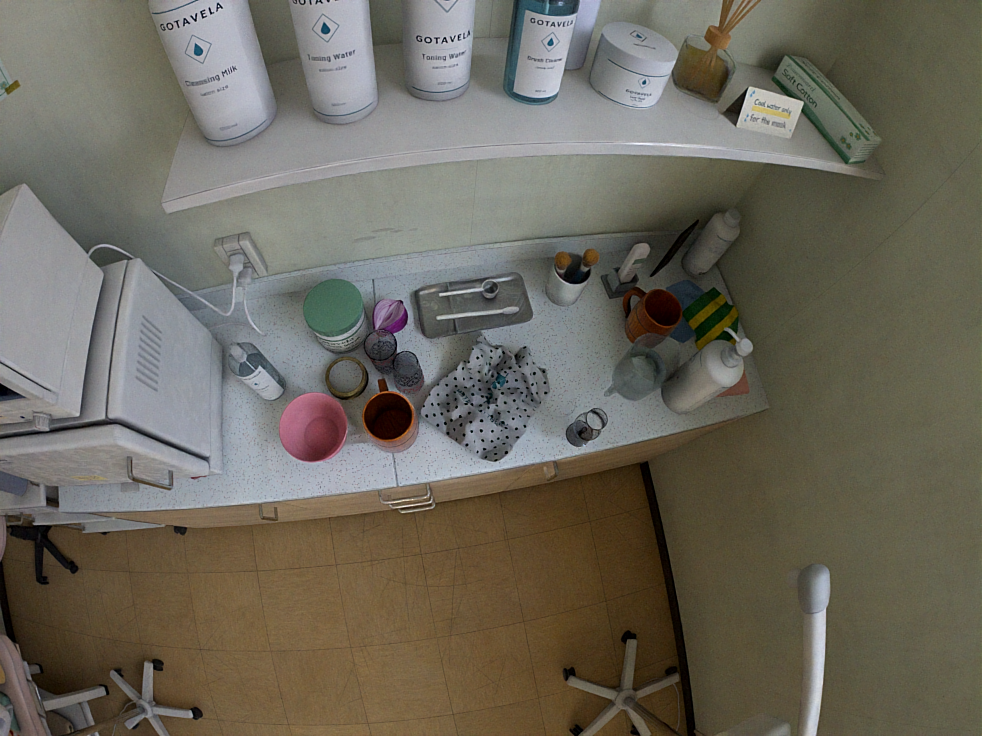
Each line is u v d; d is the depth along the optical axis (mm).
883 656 505
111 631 1244
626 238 986
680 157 767
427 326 933
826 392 740
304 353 897
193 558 1417
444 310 948
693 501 1304
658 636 1428
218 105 348
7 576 1202
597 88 457
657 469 1535
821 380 752
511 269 997
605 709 1260
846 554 673
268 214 728
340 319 809
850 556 661
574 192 835
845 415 691
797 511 837
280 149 402
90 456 502
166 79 425
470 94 445
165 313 636
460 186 771
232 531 1473
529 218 892
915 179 440
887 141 473
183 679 1228
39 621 1167
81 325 475
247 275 804
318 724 1237
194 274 823
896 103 421
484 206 835
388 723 1265
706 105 479
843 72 507
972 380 389
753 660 956
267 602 1393
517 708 1315
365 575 1463
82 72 347
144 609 1310
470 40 383
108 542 1385
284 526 1500
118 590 1318
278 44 441
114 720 851
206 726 1163
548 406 891
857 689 547
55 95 351
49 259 398
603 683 1358
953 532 406
